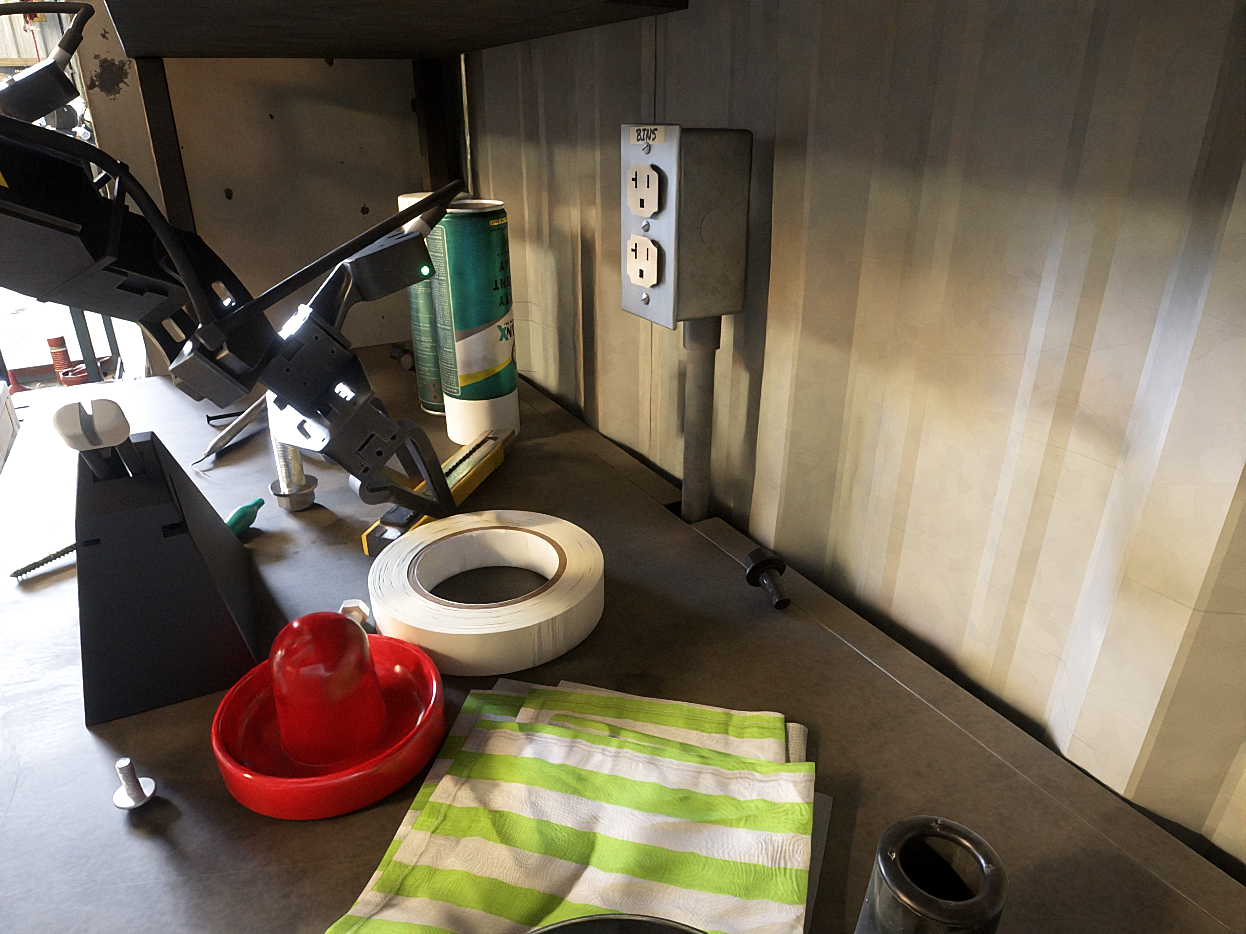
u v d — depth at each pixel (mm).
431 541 445
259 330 410
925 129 359
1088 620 326
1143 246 288
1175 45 263
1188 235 271
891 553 435
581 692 359
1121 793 310
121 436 303
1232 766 293
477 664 373
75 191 329
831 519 474
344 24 498
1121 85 280
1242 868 298
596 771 311
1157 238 283
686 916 253
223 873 276
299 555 480
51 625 412
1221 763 294
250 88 773
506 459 613
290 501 527
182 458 617
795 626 413
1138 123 279
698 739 331
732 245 440
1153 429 280
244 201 808
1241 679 278
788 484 473
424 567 434
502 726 338
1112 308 303
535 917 252
